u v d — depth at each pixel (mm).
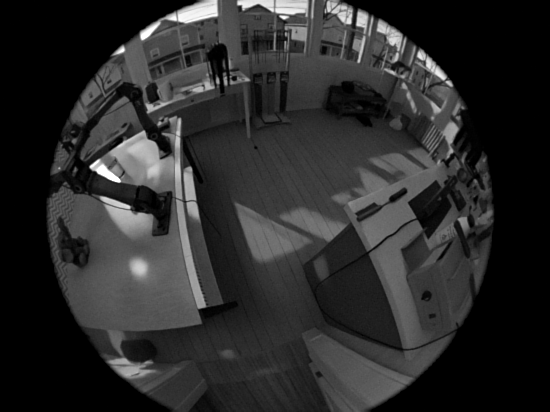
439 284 202
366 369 286
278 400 670
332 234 1332
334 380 395
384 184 1593
